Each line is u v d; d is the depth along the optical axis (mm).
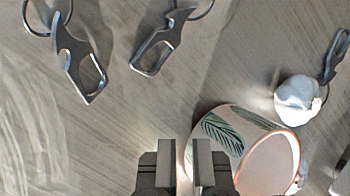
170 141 186
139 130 404
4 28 298
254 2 423
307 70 516
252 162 488
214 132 421
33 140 345
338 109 591
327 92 550
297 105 473
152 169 177
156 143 422
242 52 441
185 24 386
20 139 338
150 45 366
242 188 477
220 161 183
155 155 185
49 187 371
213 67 426
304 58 504
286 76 498
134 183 427
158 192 156
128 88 378
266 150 477
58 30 313
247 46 442
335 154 636
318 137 590
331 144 618
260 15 435
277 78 490
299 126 553
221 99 451
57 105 345
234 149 403
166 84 400
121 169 410
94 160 387
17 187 353
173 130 429
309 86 472
